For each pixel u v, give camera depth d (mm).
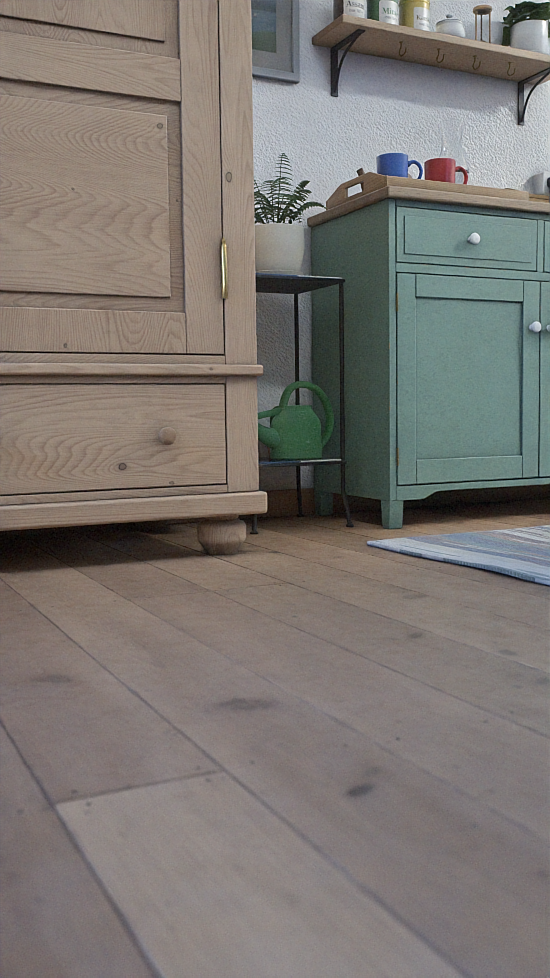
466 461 2390
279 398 2600
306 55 2566
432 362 2331
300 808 701
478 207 2355
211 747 831
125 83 1753
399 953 512
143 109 1780
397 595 1493
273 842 646
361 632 1250
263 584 1605
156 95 1780
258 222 2404
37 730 882
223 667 1089
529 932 530
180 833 662
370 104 2664
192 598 1495
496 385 2423
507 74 2730
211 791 734
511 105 2881
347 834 656
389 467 2292
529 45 2740
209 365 1853
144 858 625
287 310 2593
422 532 2243
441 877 594
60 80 1700
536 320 2459
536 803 704
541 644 1172
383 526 2329
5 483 1706
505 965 499
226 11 1830
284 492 2611
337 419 2507
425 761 791
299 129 2572
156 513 1822
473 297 2365
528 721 887
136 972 498
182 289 1839
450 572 1695
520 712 913
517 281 2423
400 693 981
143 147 1779
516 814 685
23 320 1700
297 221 2588
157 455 1830
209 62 1822
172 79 1792
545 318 2472
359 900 568
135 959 510
